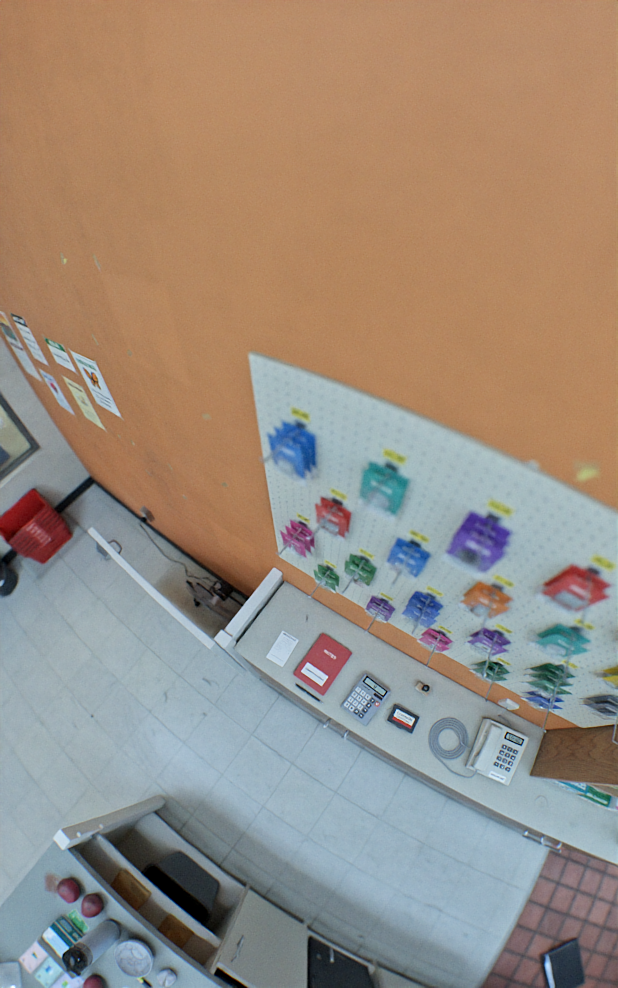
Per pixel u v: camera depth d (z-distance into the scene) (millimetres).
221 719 1925
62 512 2826
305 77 259
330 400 606
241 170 385
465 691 1247
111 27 260
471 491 561
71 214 620
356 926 1218
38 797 1520
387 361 499
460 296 371
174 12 230
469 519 596
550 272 293
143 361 915
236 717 1936
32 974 495
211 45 258
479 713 1192
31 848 1323
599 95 155
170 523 2160
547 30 136
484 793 1010
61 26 266
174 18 237
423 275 378
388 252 380
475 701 1221
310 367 595
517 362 385
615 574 478
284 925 1100
